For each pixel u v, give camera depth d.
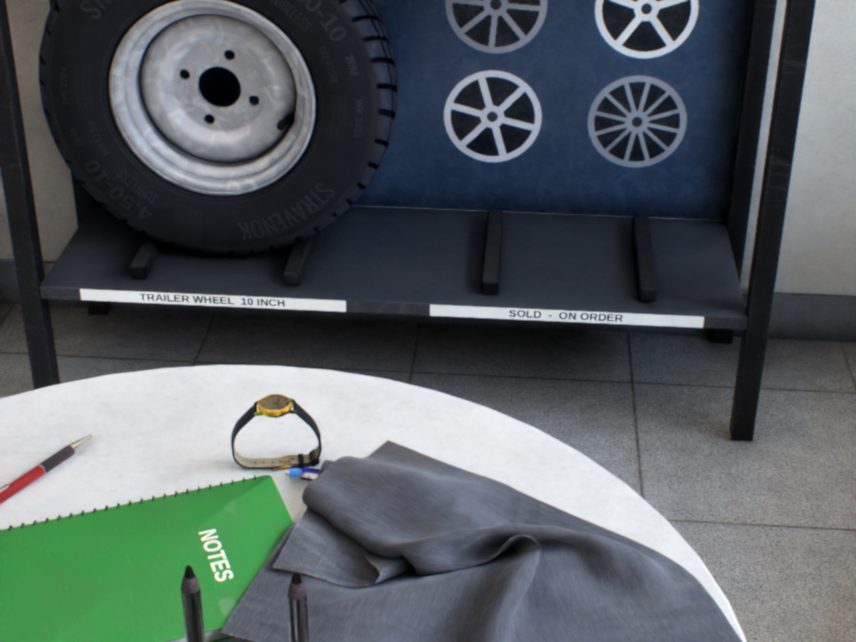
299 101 1.948
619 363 2.206
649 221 2.182
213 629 0.904
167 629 0.904
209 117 2.170
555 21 2.055
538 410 2.090
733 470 1.965
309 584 0.939
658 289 1.994
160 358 2.208
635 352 2.235
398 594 0.924
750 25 2.020
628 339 2.269
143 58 1.955
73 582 0.942
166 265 2.045
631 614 0.935
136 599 0.928
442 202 2.210
